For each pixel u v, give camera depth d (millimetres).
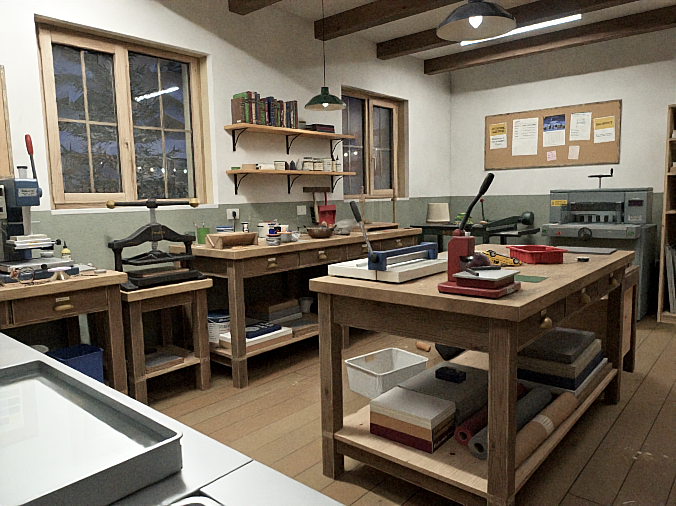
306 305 4397
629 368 3384
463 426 2036
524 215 5858
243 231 3865
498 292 1641
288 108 4115
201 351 3206
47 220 2980
